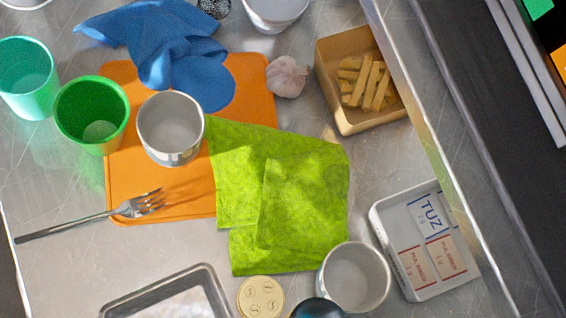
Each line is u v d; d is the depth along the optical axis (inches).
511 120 23.52
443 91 24.36
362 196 38.29
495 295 23.26
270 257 36.12
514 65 24.13
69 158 37.13
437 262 37.36
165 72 37.74
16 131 37.24
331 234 36.74
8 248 70.10
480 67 23.97
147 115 35.22
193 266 34.24
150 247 36.24
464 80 23.77
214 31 40.16
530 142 23.37
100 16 38.92
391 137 39.47
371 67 39.18
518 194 22.79
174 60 38.82
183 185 37.30
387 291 32.95
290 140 37.79
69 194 36.58
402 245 37.58
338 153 37.80
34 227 35.92
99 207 36.56
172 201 36.98
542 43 23.39
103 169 37.15
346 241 36.98
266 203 36.30
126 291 35.49
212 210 37.08
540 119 23.65
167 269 36.02
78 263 35.64
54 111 33.43
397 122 39.78
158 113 36.23
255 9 40.10
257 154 36.91
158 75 37.69
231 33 40.24
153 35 37.77
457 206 23.78
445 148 23.76
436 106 24.17
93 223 36.29
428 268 37.21
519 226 22.57
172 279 33.96
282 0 40.42
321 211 36.67
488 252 22.89
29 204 36.22
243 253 36.23
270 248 35.94
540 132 23.51
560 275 22.17
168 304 35.48
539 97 23.23
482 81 23.83
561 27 22.82
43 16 39.26
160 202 36.90
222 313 34.53
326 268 36.19
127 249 36.09
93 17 38.93
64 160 37.07
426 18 24.30
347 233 37.18
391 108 39.93
